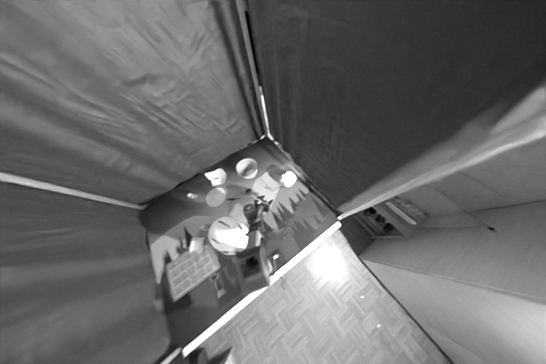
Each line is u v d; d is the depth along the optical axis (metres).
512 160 0.613
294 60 0.506
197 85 0.666
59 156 0.574
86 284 0.548
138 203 0.977
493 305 0.494
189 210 0.962
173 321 0.701
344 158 0.566
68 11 0.376
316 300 1.276
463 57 0.215
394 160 0.391
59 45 0.405
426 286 0.744
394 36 0.259
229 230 0.728
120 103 0.568
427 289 0.752
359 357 1.100
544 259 0.446
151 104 0.619
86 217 0.685
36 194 0.585
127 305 0.629
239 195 0.982
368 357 1.096
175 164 0.922
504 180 0.666
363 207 0.594
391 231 1.250
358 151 0.487
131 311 0.634
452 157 0.291
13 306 0.396
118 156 0.703
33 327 0.405
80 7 0.383
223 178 1.043
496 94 0.204
